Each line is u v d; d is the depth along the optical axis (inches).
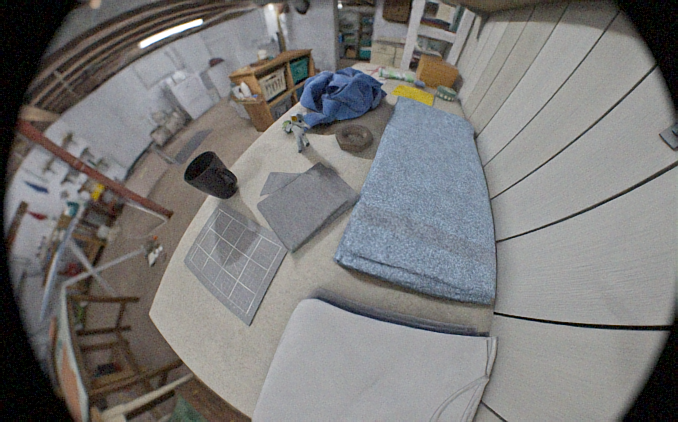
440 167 12.46
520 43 5.91
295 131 11.88
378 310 7.44
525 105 7.50
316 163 13.36
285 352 4.97
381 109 18.54
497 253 9.31
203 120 85.88
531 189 7.17
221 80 93.78
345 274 9.05
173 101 68.45
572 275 3.03
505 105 10.32
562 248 4.05
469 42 17.89
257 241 9.78
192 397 14.12
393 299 8.32
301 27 76.19
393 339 5.29
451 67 19.85
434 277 8.09
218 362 5.71
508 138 10.11
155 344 21.58
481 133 15.07
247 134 69.62
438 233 9.49
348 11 96.76
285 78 57.90
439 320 7.55
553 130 5.03
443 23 20.13
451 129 15.78
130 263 33.30
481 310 7.54
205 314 7.15
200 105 85.55
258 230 10.16
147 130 64.58
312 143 14.73
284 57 45.67
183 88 64.39
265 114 57.27
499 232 9.76
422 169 12.23
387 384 4.44
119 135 40.03
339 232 10.34
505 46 8.31
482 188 11.63
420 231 9.54
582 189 3.20
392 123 15.34
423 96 21.92
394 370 4.70
